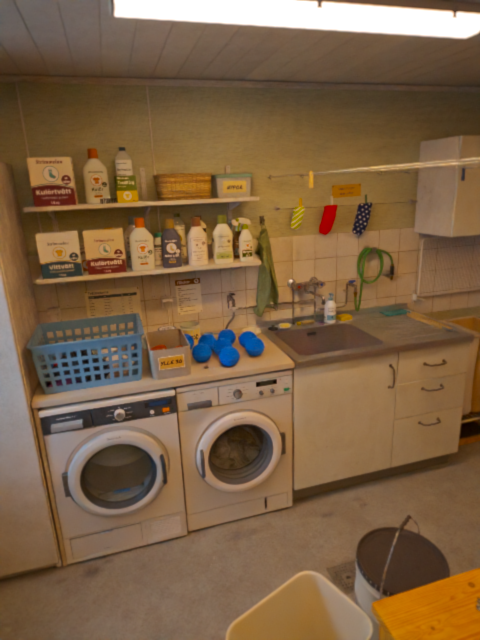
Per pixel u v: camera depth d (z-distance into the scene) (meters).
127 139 2.289
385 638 1.103
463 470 2.758
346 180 2.694
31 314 2.171
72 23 1.478
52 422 1.940
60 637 1.821
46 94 2.135
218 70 2.147
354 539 2.260
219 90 2.353
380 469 2.598
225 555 2.194
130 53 1.827
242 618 1.343
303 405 2.322
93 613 1.919
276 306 2.757
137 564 2.161
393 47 1.889
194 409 2.152
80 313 2.453
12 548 2.017
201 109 2.352
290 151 2.548
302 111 2.507
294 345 2.730
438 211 2.685
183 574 2.095
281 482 2.419
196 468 2.242
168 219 2.243
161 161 2.364
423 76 2.444
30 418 1.890
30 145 2.172
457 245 3.017
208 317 2.674
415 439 2.614
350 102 2.572
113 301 2.485
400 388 2.478
